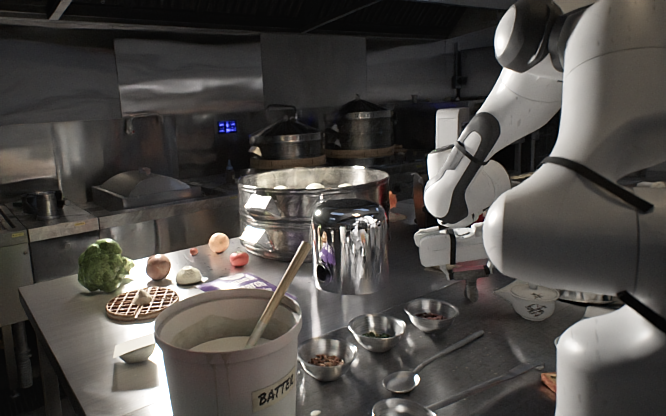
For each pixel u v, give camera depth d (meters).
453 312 1.029
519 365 0.853
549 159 0.526
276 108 3.997
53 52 3.018
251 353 0.607
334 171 1.929
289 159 3.166
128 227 2.430
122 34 3.240
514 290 1.066
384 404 0.737
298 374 0.886
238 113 3.666
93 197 3.016
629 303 0.462
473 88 5.167
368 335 0.987
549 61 0.656
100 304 1.261
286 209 1.469
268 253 1.529
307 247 0.768
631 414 0.473
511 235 0.499
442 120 2.195
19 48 2.914
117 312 1.167
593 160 0.489
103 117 3.225
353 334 1.025
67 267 2.284
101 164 3.134
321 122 4.134
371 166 3.554
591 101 0.522
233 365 0.610
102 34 3.170
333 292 1.247
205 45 3.583
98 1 3.013
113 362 0.965
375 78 4.600
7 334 2.229
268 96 3.940
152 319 1.152
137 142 3.251
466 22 4.809
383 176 1.731
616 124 0.493
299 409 0.786
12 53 2.896
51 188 2.982
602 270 0.463
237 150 3.693
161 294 1.273
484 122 0.846
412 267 1.409
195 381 0.622
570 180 0.489
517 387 0.817
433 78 5.071
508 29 0.670
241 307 0.802
